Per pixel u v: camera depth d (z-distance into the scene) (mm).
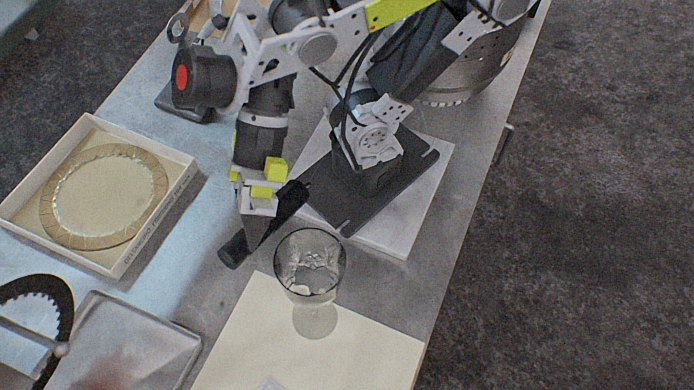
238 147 662
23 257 871
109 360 779
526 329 1689
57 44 2386
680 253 1800
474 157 936
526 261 1800
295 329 792
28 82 2279
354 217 855
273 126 648
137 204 907
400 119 753
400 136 931
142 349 786
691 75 2167
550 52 2259
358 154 782
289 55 580
